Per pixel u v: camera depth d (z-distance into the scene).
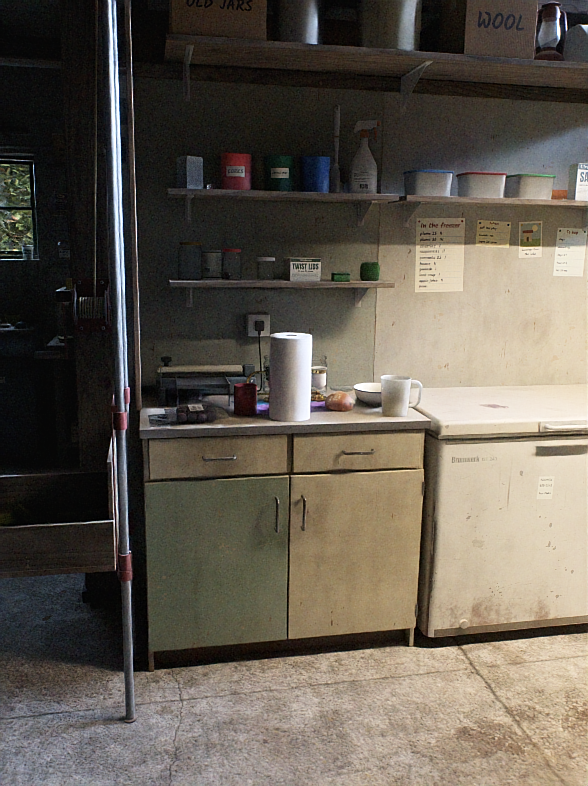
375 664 2.511
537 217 3.006
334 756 2.056
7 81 4.680
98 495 2.442
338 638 2.617
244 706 2.272
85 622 2.757
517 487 2.533
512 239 3.004
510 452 2.499
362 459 2.420
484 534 2.545
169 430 2.262
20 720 2.189
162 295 2.771
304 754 2.062
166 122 2.648
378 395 2.568
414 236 2.919
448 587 2.560
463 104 2.850
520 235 3.005
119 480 2.037
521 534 2.575
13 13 4.229
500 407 2.636
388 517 2.481
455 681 2.420
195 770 1.993
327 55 2.475
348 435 2.393
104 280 2.673
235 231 2.776
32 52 3.274
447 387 3.081
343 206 2.838
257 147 2.729
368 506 2.458
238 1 2.343
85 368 2.729
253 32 2.371
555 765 2.034
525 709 2.279
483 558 2.564
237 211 2.762
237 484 2.350
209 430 2.287
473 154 2.898
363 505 2.454
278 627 2.484
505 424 2.467
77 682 2.382
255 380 2.783
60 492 2.415
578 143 2.976
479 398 2.787
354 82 2.749
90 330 2.699
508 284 3.041
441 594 2.560
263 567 2.428
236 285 2.597
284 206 2.793
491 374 3.109
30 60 3.410
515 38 2.544
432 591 2.557
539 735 2.159
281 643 2.576
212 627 2.435
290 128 2.739
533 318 3.095
